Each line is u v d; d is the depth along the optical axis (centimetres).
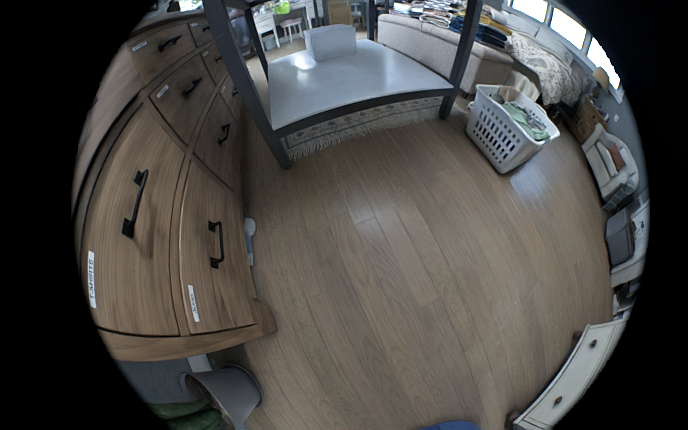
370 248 59.9
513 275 51.7
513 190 67.9
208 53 38.6
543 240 56.0
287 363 42.7
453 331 46.1
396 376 40.7
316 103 58.8
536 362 30.4
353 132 82.7
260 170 76.0
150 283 12.3
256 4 44.6
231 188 55.4
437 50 89.0
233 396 22.2
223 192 48.8
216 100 51.0
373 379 40.6
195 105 35.3
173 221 23.4
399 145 78.9
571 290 41.1
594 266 40.7
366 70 71.2
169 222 21.9
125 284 6.6
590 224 54.5
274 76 76.7
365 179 71.4
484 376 35.4
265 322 43.6
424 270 56.0
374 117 87.3
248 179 74.2
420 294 52.7
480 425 20.8
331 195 68.8
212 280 30.2
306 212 66.1
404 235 61.4
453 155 76.4
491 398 28.6
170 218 22.5
